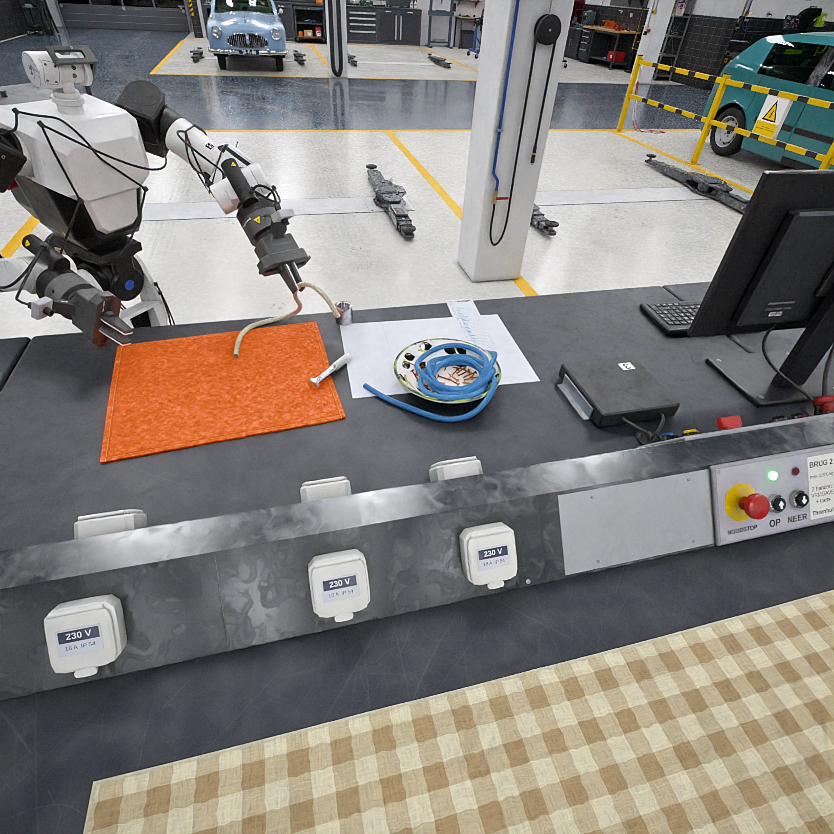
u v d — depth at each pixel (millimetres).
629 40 14558
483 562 679
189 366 1087
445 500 711
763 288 962
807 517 829
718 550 795
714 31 11827
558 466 772
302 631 659
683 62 12803
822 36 5712
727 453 813
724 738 591
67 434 920
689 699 622
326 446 928
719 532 791
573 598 720
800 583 756
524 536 725
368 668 633
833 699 631
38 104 1127
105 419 955
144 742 561
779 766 572
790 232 891
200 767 545
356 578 641
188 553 627
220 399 1009
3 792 521
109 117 1161
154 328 1202
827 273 968
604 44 15349
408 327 1261
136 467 867
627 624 694
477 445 950
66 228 1222
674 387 1122
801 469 822
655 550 774
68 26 16217
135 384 1032
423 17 16864
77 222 1209
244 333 1184
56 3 15778
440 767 556
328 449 923
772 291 972
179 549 630
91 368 1072
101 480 842
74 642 571
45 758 545
